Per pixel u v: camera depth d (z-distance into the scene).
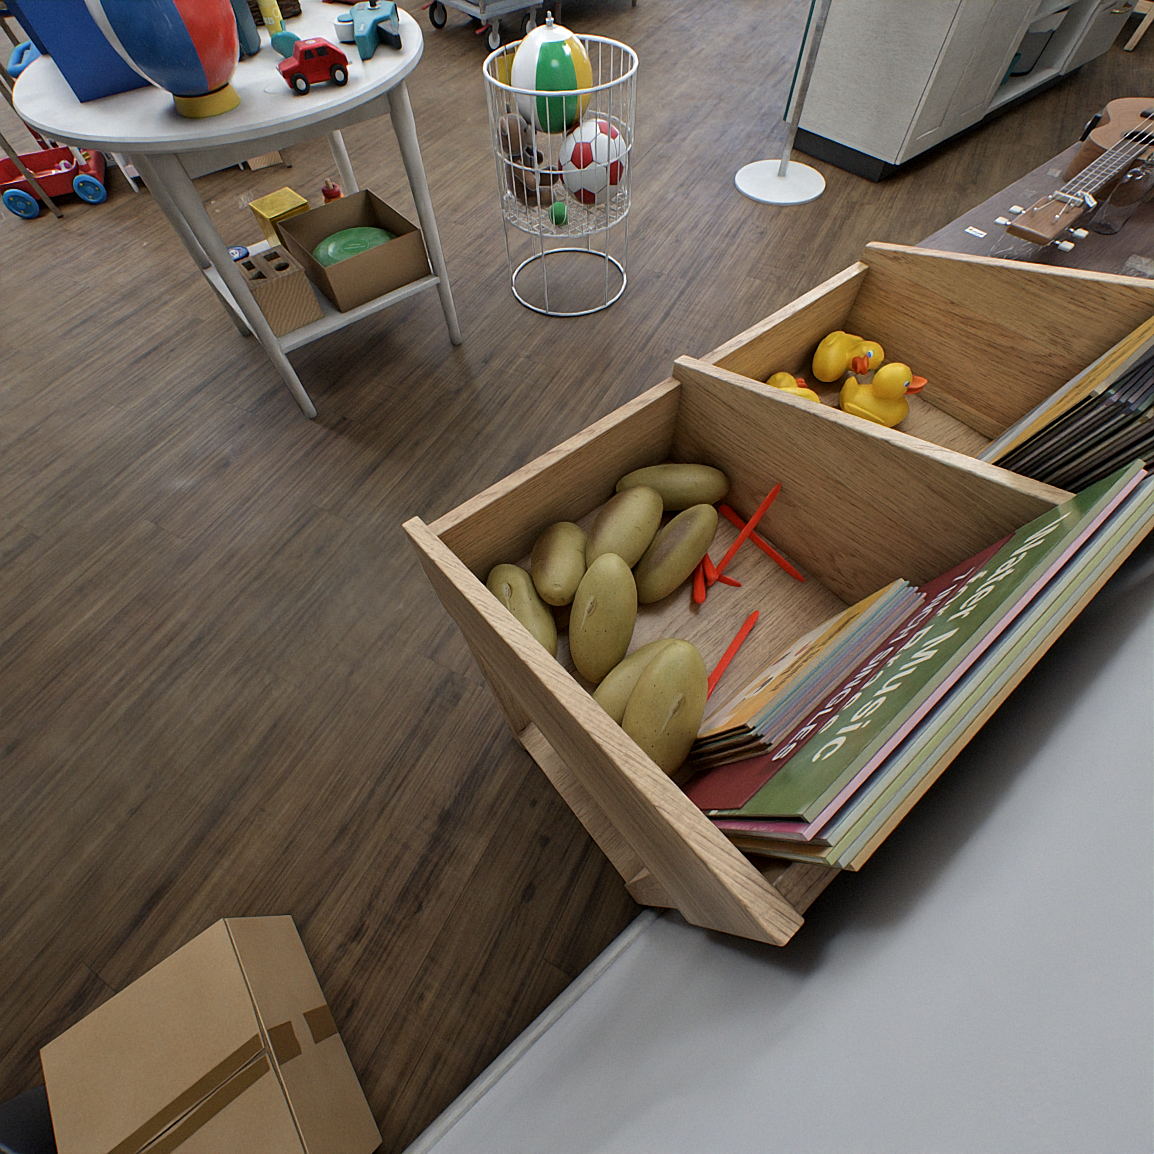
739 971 0.343
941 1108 0.135
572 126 1.641
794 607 0.630
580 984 0.864
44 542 1.484
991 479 0.420
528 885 1.034
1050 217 0.714
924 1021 0.166
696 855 0.288
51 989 0.973
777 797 0.281
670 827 0.301
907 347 0.772
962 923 0.193
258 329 1.430
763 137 2.594
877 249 0.731
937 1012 0.165
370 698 1.232
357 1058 0.912
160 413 1.733
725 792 0.370
